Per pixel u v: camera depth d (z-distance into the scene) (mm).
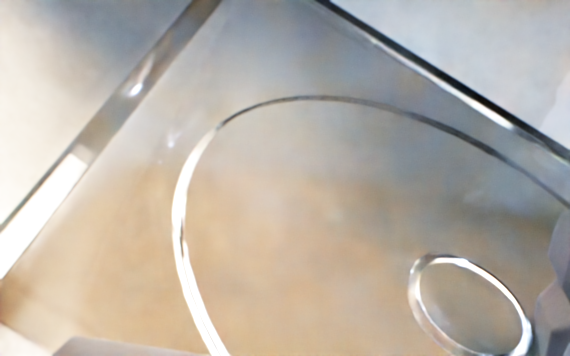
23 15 135
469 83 130
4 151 149
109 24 133
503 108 131
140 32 133
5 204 155
